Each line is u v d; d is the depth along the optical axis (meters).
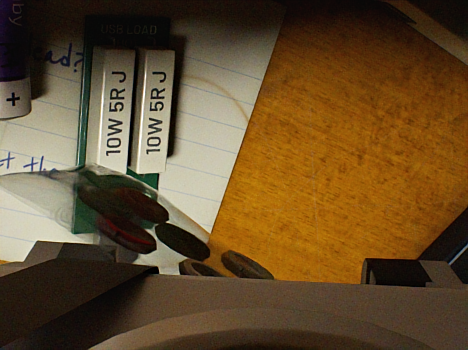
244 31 0.344
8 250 0.326
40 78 0.317
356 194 0.383
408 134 0.387
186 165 0.346
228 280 0.152
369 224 0.389
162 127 0.327
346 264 0.388
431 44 0.382
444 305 0.146
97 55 0.317
